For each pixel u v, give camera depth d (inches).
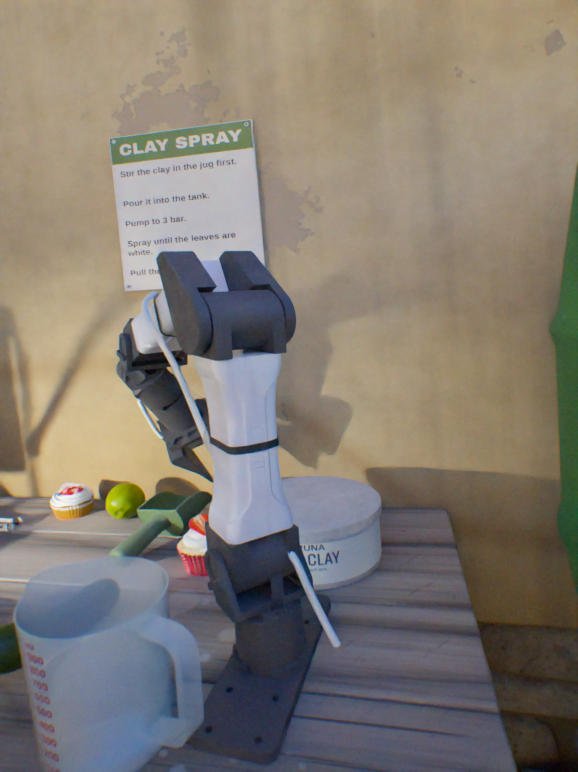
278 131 31.43
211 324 16.55
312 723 15.88
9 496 37.71
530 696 31.59
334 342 31.96
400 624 20.29
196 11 31.73
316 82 30.70
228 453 17.44
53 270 35.33
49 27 33.76
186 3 31.81
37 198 35.08
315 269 31.75
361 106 30.31
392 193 30.45
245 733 15.27
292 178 31.53
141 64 32.76
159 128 32.90
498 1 28.38
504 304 29.83
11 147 35.10
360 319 31.53
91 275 34.78
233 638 20.05
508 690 31.78
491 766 14.21
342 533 22.79
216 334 16.50
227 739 15.10
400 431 31.69
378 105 30.12
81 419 35.92
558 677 31.28
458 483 31.28
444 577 23.42
